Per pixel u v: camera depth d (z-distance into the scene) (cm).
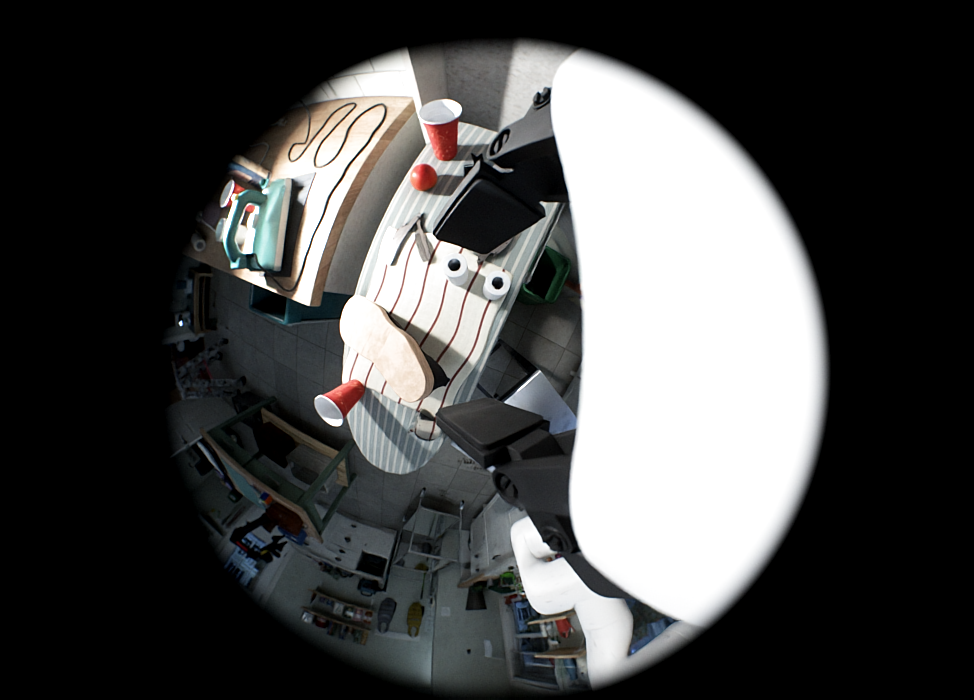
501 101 13.8
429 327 34.4
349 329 27.7
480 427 5.5
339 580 111.3
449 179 24.2
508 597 122.6
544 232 30.2
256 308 39.9
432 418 41.2
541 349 133.7
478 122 20.3
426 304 32.8
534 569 19.9
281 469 153.9
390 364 25.3
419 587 159.8
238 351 93.5
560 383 145.3
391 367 25.3
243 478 47.6
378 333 25.9
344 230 27.3
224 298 69.5
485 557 126.7
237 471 45.9
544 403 47.2
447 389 39.1
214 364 86.2
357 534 168.8
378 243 27.2
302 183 16.5
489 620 99.4
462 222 5.2
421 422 38.3
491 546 129.7
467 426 5.5
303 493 72.7
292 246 22.2
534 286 117.2
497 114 17.4
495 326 35.8
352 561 129.3
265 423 99.5
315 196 19.3
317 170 16.5
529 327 127.3
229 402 107.6
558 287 82.7
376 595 119.6
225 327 80.0
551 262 85.7
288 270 24.0
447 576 143.8
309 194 18.6
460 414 6.6
